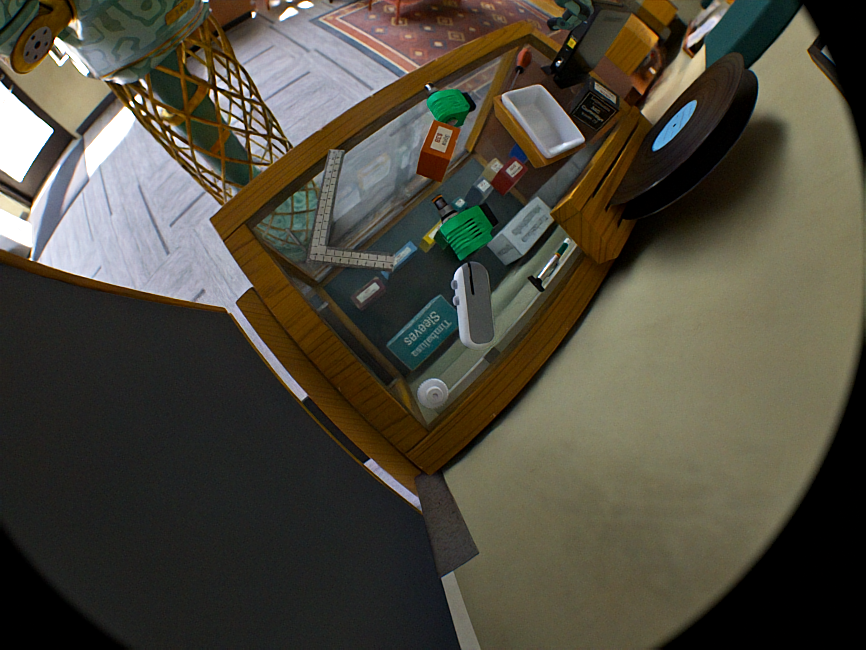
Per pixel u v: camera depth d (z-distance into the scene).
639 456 0.111
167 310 0.204
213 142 0.691
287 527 0.120
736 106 0.126
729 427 0.062
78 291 0.109
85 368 0.085
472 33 1.759
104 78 0.285
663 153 0.227
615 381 0.194
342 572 0.108
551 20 0.183
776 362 0.050
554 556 0.091
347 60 1.634
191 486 0.094
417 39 1.706
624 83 0.644
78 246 1.267
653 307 0.216
